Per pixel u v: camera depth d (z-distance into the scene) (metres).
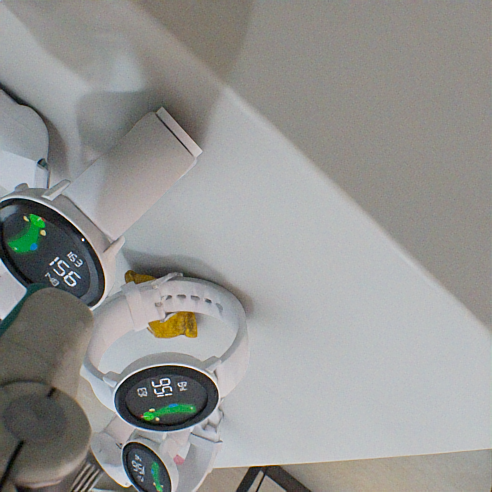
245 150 0.185
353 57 0.207
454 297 0.184
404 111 0.209
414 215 0.189
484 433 0.226
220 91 0.173
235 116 0.177
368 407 0.263
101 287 0.160
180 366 0.205
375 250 0.185
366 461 2.335
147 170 0.157
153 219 0.248
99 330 0.247
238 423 0.376
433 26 0.244
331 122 0.187
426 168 0.202
